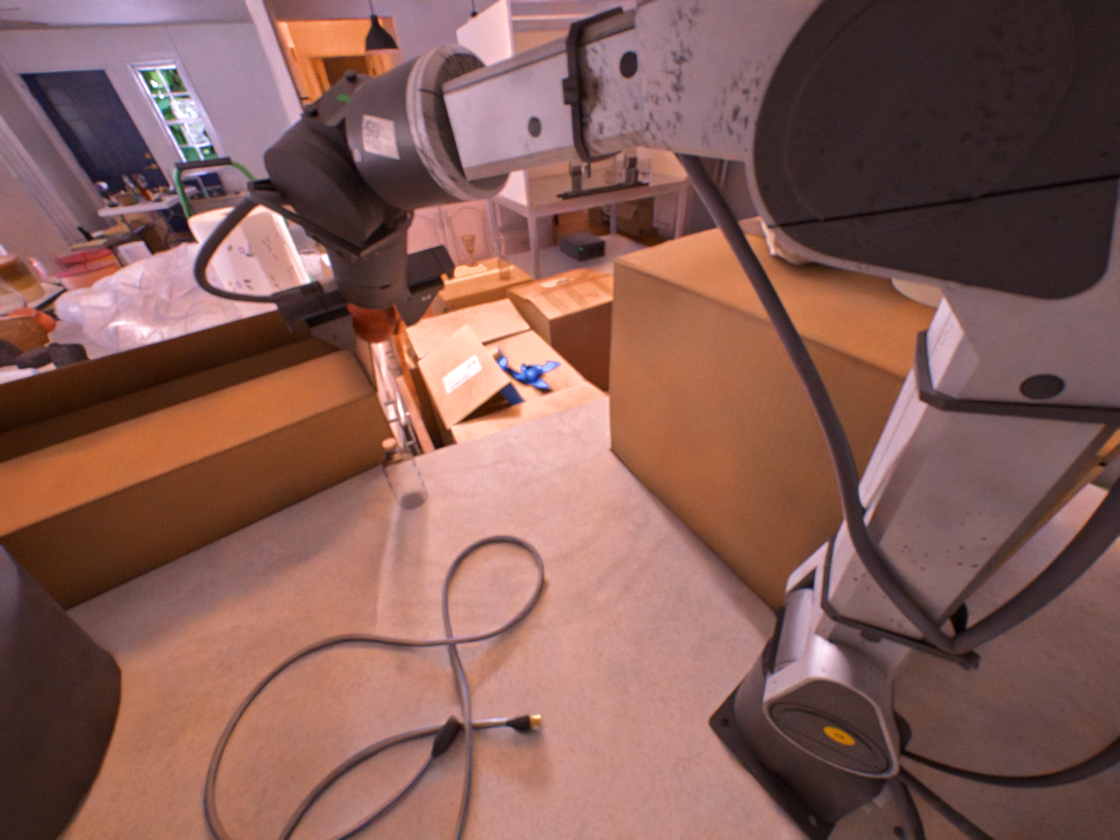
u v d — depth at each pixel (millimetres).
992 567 149
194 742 348
